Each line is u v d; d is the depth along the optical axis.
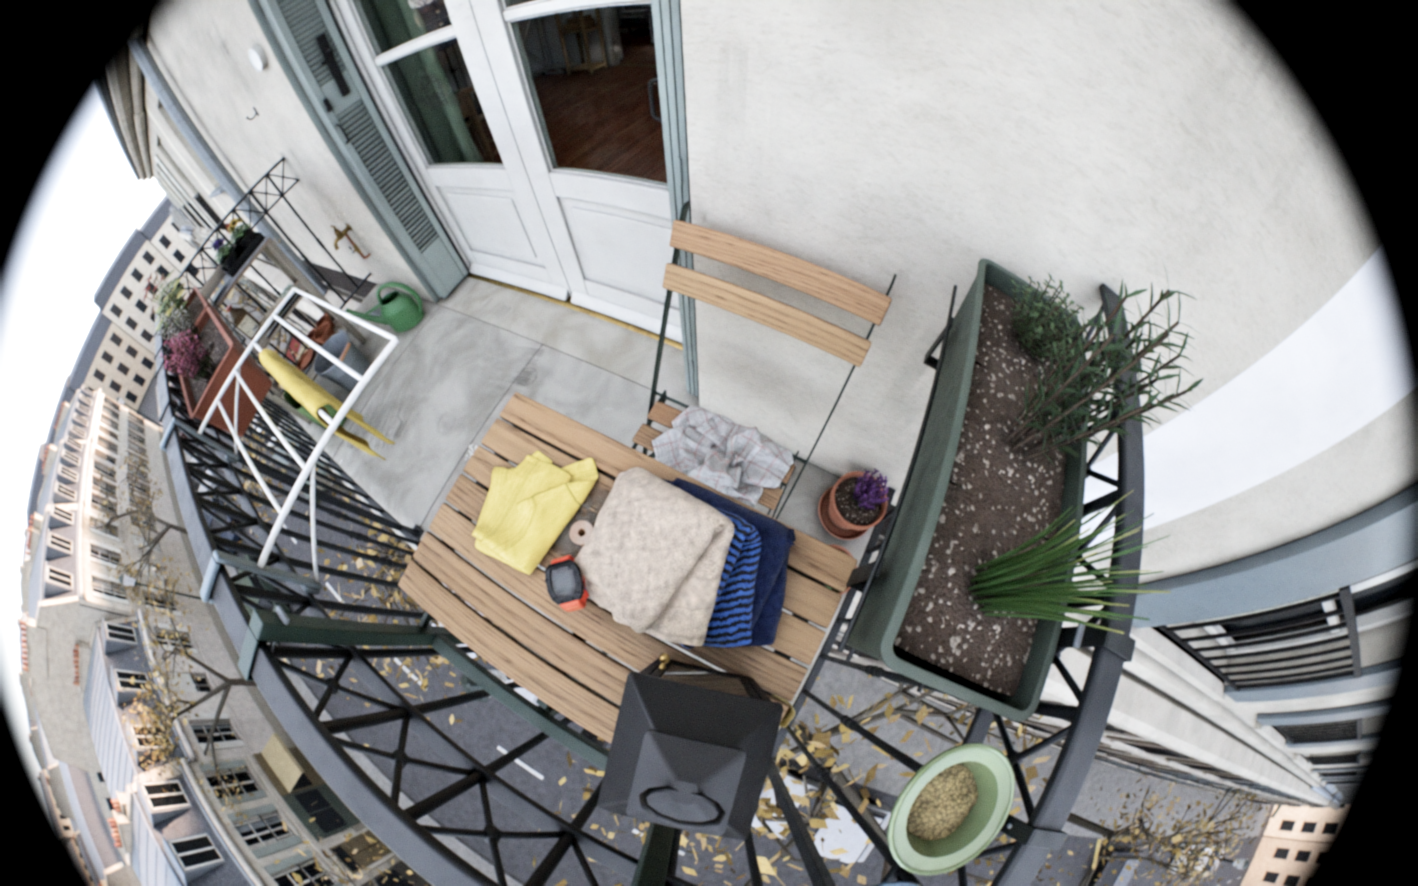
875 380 0.824
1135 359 0.166
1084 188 0.260
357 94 0.642
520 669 0.476
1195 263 0.202
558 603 0.440
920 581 0.310
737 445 0.857
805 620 0.503
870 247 0.547
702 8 0.285
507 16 0.464
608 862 0.304
